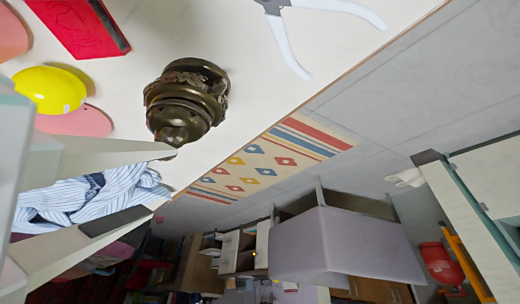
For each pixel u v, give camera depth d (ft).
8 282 0.248
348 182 6.093
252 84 0.910
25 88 0.773
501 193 3.821
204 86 0.728
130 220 0.384
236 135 1.171
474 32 2.889
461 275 8.591
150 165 1.474
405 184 5.889
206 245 10.587
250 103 0.991
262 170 5.858
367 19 0.660
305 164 5.506
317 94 0.929
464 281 9.294
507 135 4.270
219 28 0.740
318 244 4.701
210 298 9.523
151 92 0.730
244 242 8.981
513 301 3.002
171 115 0.662
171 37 0.775
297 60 0.813
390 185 6.078
